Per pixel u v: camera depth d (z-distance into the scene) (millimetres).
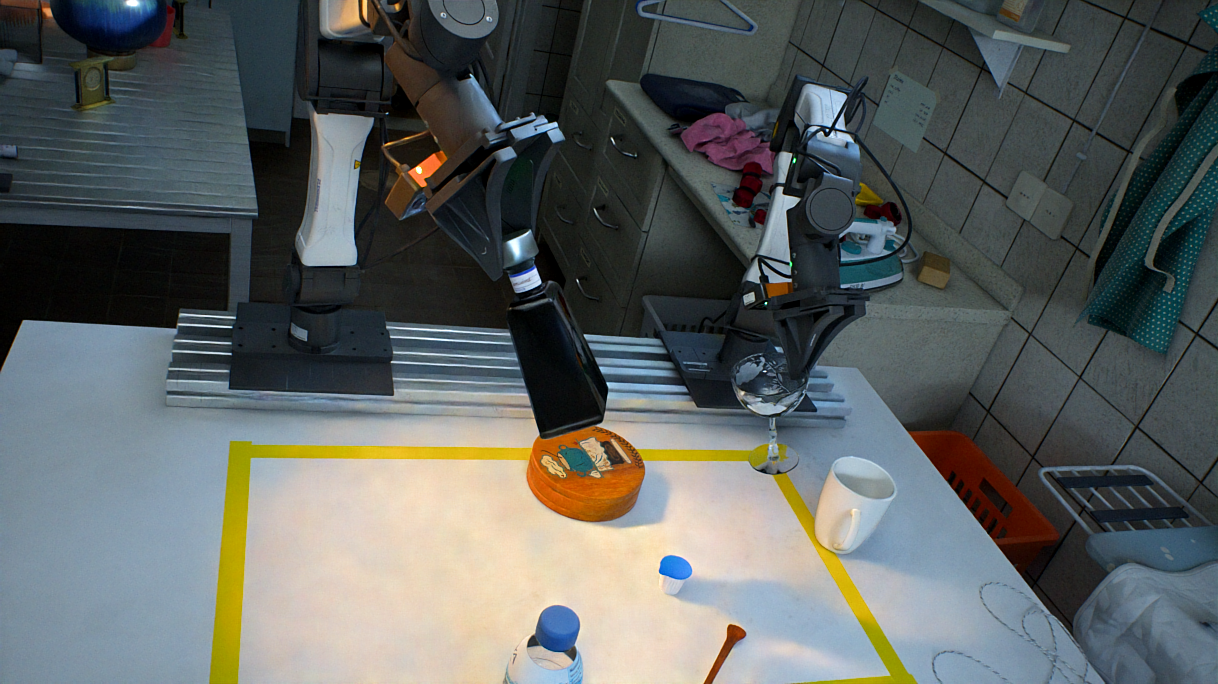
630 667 1000
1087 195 1896
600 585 1089
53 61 2372
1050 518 1960
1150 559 1414
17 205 1816
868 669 1077
